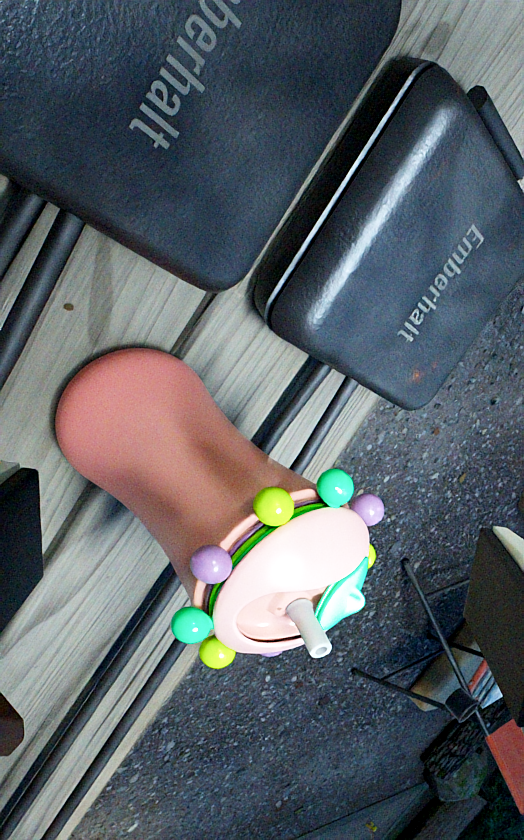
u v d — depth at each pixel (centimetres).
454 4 34.1
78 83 21.7
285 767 302.4
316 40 26.0
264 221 29.3
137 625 46.5
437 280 39.5
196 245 27.9
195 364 37.3
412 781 495.6
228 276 29.8
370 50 27.7
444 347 44.0
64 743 48.7
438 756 454.3
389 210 33.9
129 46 22.0
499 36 37.2
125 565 43.5
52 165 22.6
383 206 33.7
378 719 349.5
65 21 20.5
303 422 46.4
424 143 33.0
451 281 40.4
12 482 8.4
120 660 47.0
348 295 35.4
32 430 33.2
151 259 27.5
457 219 37.4
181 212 26.6
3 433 32.3
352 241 34.0
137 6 21.5
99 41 21.4
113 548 41.9
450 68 36.3
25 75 20.6
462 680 249.3
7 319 25.7
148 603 47.4
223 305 36.2
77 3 20.4
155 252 27.0
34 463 34.5
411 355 42.2
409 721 389.8
